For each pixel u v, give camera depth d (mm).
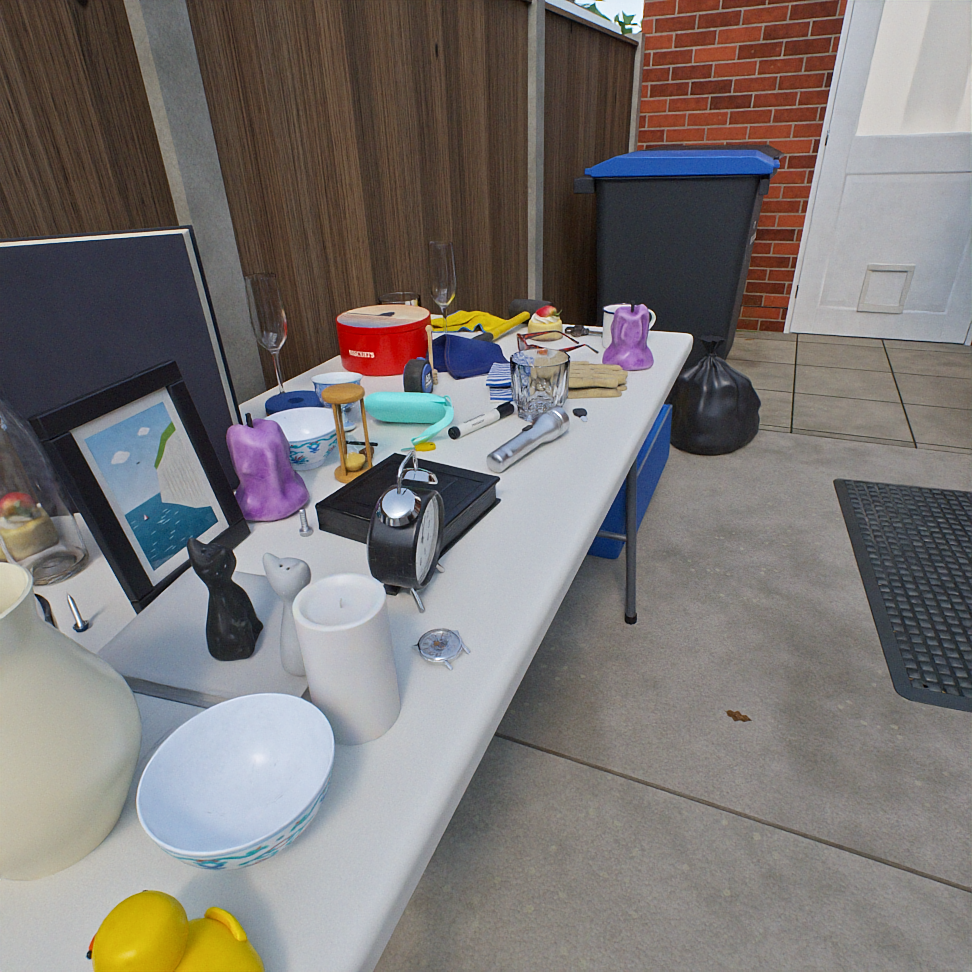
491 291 2344
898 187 3504
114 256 718
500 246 2350
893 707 1461
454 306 2098
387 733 517
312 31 1320
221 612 553
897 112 3381
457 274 2081
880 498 2234
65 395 772
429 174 1823
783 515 2181
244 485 793
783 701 1485
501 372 1203
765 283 3954
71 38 902
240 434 768
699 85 3641
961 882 1129
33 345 740
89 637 630
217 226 1142
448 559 724
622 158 2584
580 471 899
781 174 3677
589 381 1145
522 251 2562
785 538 2061
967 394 3057
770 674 1558
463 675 569
